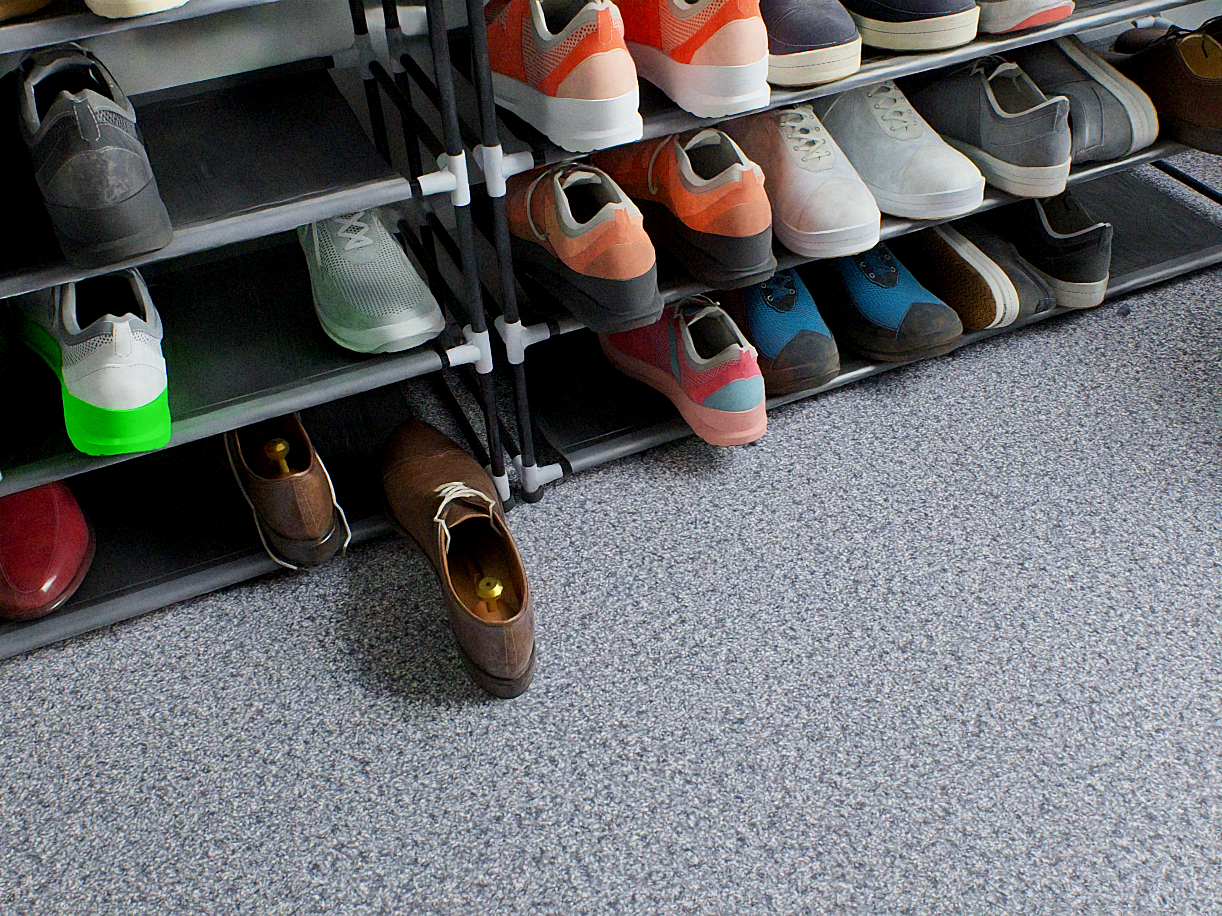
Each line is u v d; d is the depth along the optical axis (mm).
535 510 1182
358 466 1216
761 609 1074
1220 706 976
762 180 1054
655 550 1134
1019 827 902
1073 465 1198
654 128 1000
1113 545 1114
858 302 1288
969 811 914
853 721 980
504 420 1288
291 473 1084
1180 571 1087
